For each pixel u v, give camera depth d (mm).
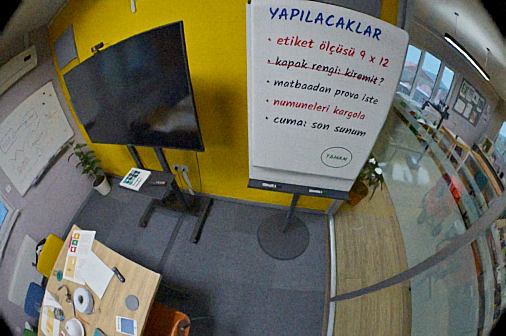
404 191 2027
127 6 617
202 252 1572
